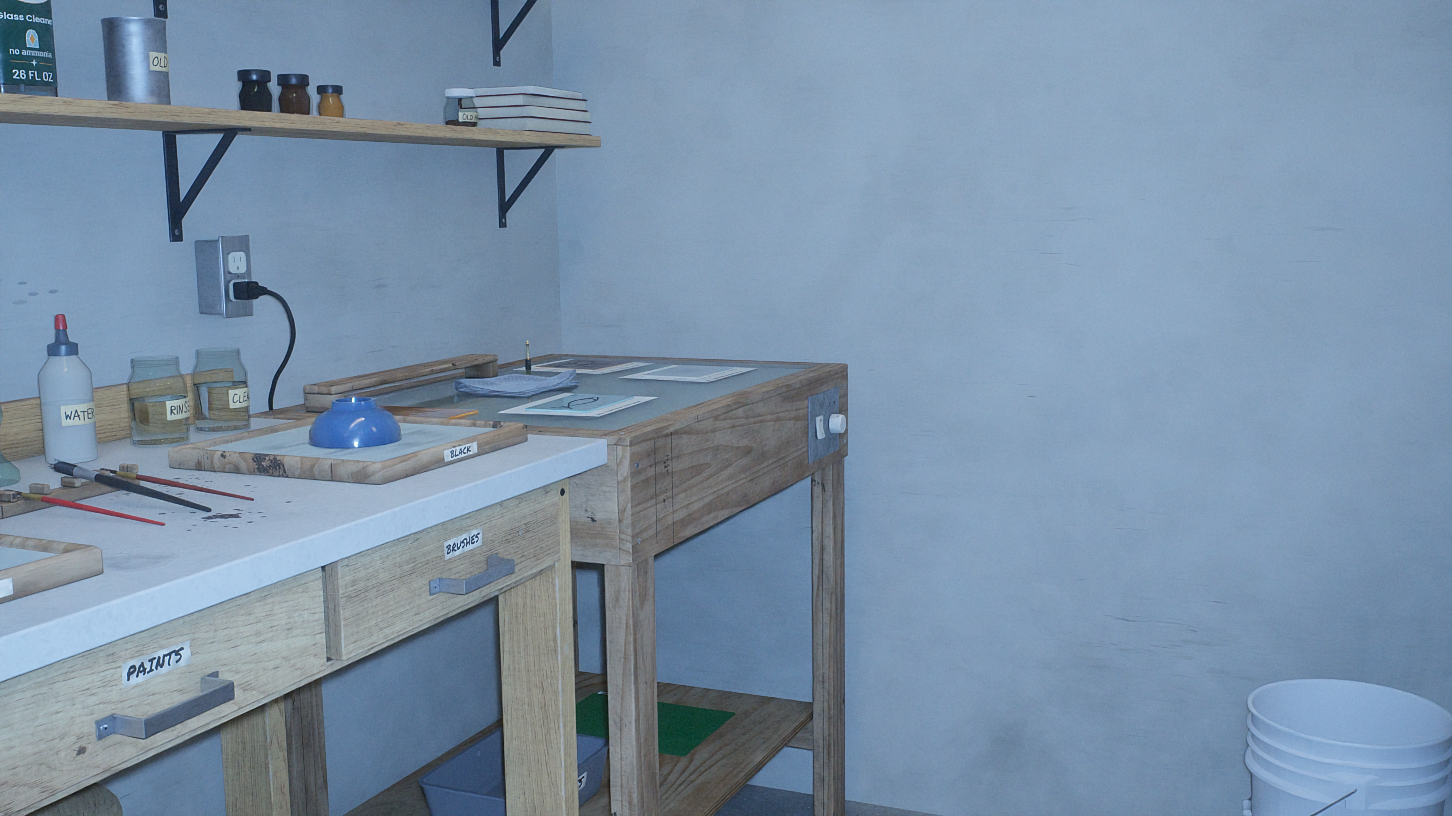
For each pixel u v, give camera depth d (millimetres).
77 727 1102
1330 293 2355
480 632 2723
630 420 2012
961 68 2547
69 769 1097
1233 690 2506
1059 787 2657
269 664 1297
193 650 1210
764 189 2728
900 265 2642
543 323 2884
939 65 2562
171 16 1953
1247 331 2415
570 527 1878
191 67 1990
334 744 2340
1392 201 2300
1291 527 2430
